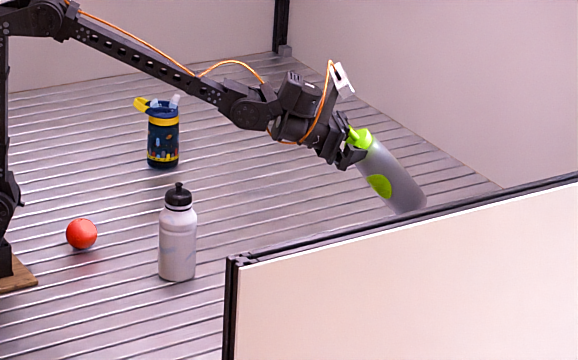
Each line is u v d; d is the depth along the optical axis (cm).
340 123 265.8
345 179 328.1
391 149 346.2
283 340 177.8
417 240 184.5
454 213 187.2
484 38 325.9
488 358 204.3
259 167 330.0
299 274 174.4
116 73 369.2
